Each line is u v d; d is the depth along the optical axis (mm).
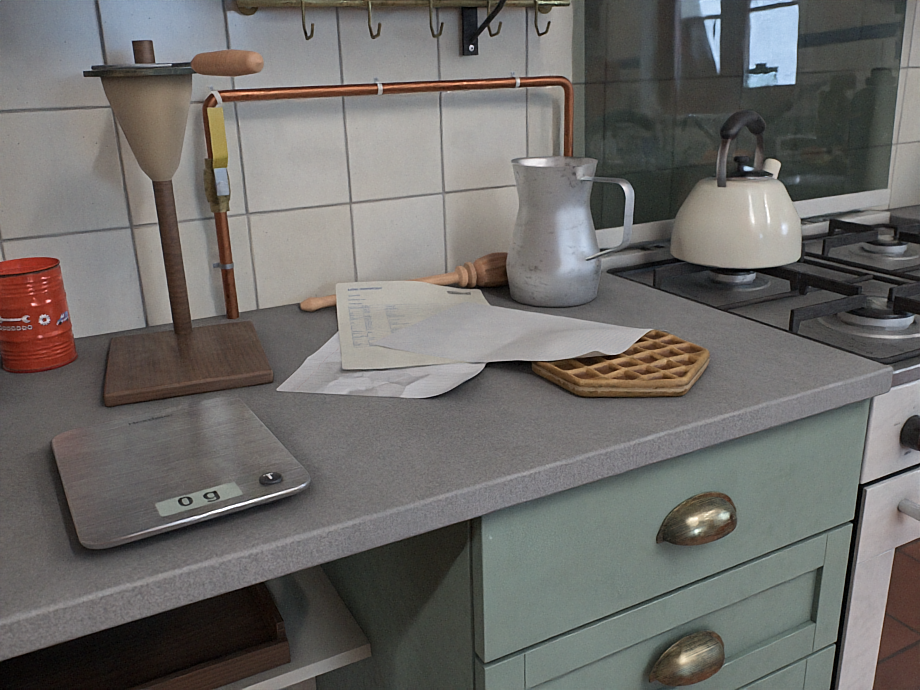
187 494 629
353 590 1092
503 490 680
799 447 879
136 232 1080
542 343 937
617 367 859
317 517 627
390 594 953
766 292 1274
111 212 1059
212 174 1056
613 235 1375
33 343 939
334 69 1142
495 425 774
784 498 891
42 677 1008
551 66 1298
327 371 922
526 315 1098
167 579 564
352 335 1036
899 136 1723
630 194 1042
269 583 1191
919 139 1755
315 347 1003
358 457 720
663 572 832
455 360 938
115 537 575
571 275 1108
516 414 797
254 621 1098
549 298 1122
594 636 810
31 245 1027
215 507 610
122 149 1045
